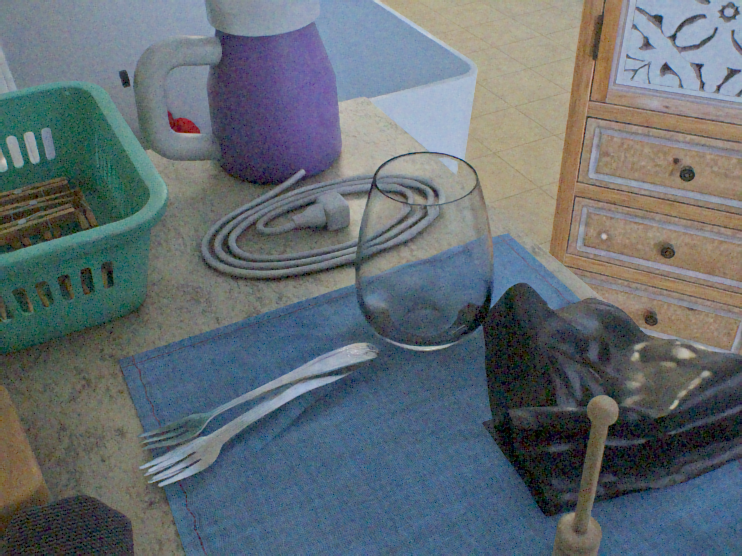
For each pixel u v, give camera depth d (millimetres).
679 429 445
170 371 505
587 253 1595
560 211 1567
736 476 429
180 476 432
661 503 417
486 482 431
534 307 477
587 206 1540
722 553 394
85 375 506
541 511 416
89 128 650
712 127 1346
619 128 1418
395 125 754
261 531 412
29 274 484
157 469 435
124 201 584
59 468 449
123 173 574
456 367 499
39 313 510
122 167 574
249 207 644
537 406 459
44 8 1197
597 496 409
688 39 1291
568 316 511
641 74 1355
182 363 511
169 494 432
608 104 1403
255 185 678
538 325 471
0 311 535
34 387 500
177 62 620
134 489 436
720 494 420
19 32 1198
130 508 427
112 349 524
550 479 415
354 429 463
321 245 607
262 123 641
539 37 3210
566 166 1506
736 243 1446
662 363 476
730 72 1298
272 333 530
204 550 404
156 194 511
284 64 624
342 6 1196
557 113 2697
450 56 964
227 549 404
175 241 618
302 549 403
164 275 585
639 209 1495
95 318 537
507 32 3262
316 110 652
